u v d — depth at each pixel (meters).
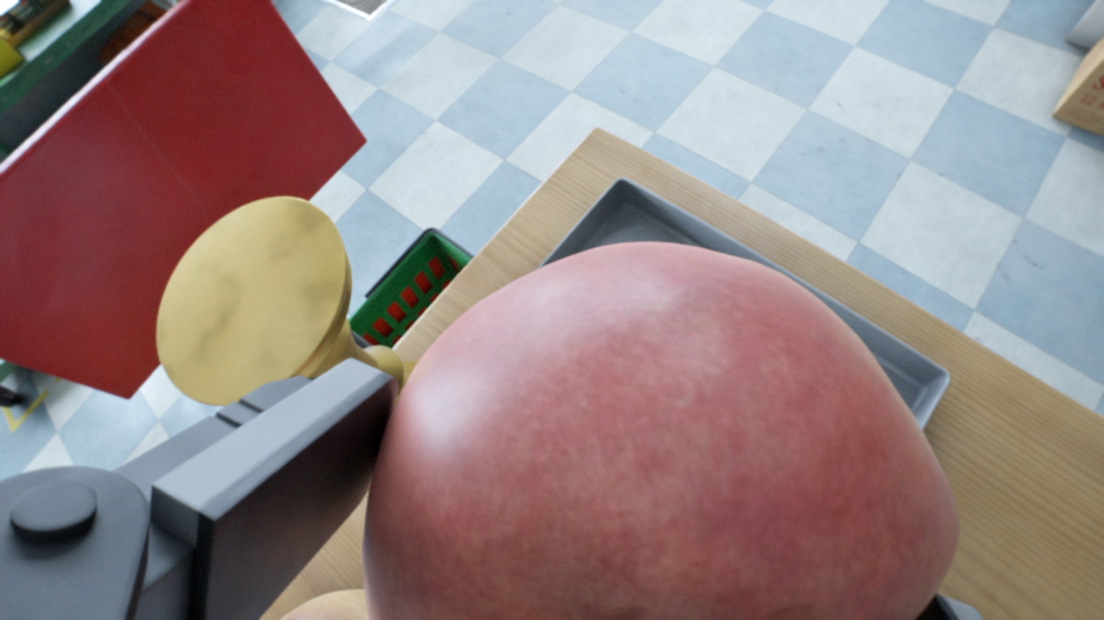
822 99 1.436
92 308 0.309
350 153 0.404
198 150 0.312
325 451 0.059
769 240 0.467
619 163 0.529
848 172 1.334
